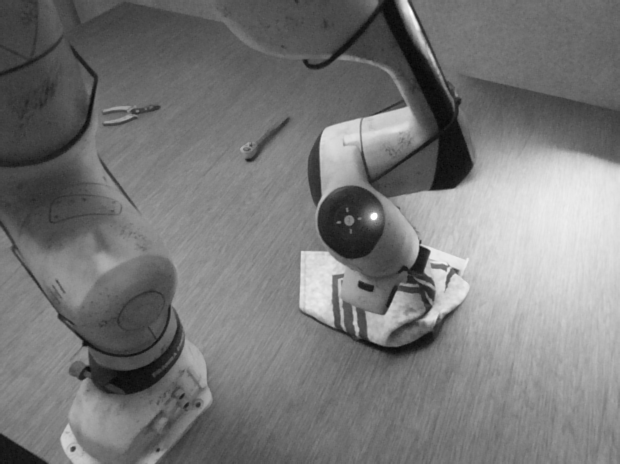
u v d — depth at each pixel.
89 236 0.380
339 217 0.452
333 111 1.200
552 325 0.769
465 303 0.798
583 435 0.646
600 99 1.379
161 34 1.504
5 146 0.314
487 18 1.355
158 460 0.615
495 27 1.363
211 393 0.685
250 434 0.646
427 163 0.474
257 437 0.643
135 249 0.384
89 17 1.994
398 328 0.737
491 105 1.227
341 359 0.725
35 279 0.427
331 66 1.363
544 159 1.072
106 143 1.101
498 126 1.161
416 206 0.961
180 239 0.894
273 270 0.844
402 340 0.723
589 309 0.791
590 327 0.766
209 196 0.977
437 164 0.471
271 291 0.813
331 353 0.732
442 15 1.401
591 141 1.122
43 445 0.632
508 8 1.314
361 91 1.269
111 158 1.063
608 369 0.715
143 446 0.609
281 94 1.255
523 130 1.150
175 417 0.650
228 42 1.466
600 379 0.704
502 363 0.722
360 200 0.445
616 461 0.622
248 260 0.860
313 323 0.769
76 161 0.421
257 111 1.198
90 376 0.566
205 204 0.961
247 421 0.658
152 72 1.334
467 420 0.661
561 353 0.734
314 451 0.631
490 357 0.729
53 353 0.727
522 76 1.428
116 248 0.377
